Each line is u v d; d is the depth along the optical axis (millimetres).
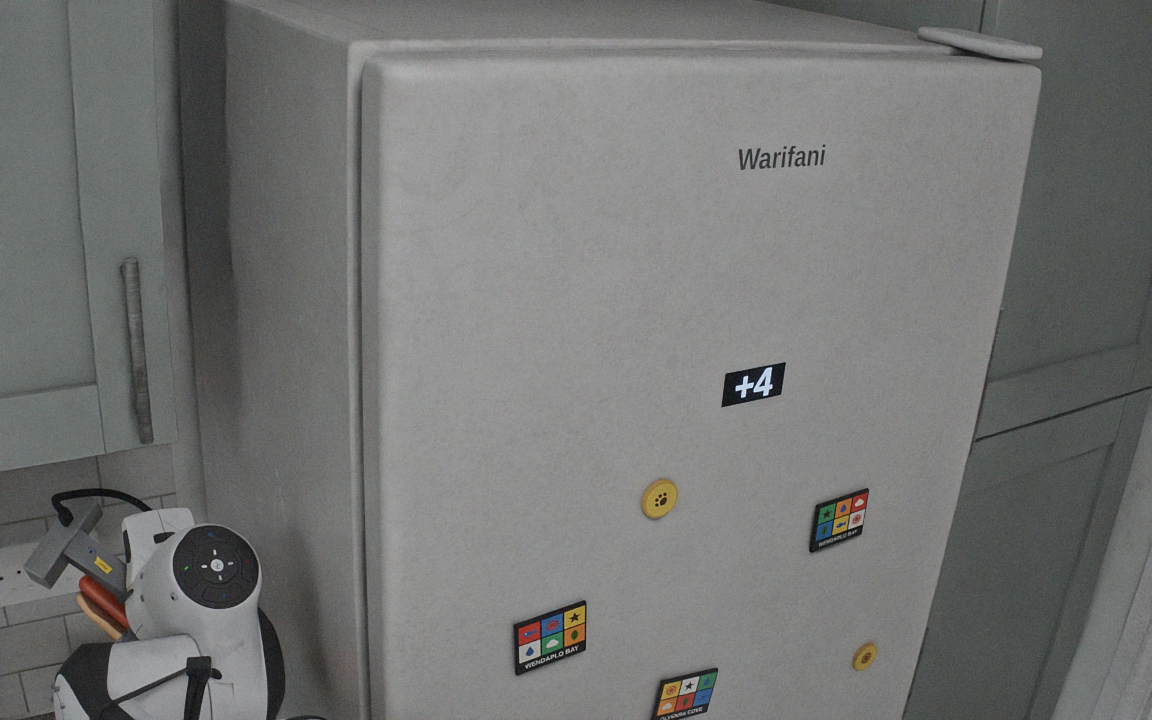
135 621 910
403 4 891
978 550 1342
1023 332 1222
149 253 926
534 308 714
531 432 750
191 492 1394
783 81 752
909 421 963
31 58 823
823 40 852
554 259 708
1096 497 1458
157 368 966
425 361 687
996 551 1367
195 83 1077
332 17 774
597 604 843
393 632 754
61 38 830
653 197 731
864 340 892
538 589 806
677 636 906
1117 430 1413
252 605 834
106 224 897
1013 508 1350
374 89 625
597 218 714
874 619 1051
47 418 928
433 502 729
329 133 708
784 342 844
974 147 879
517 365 724
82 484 1303
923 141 845
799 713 1045
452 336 690
